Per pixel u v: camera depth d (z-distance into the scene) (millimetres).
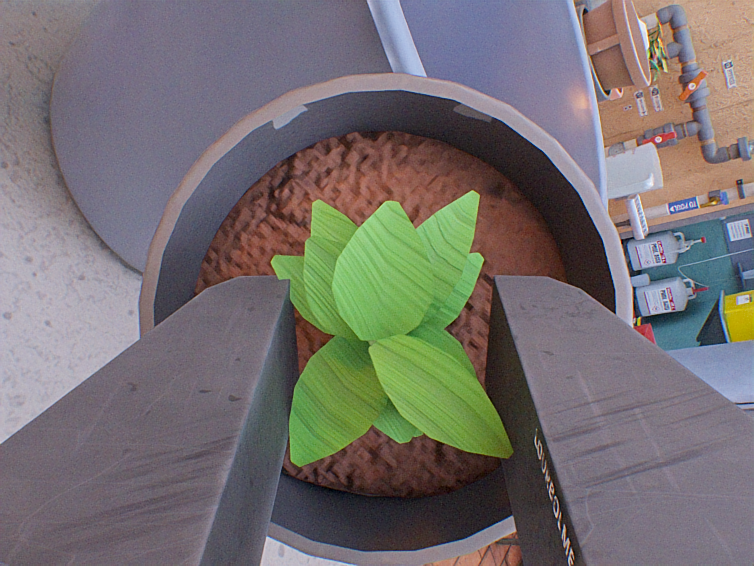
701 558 62
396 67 204
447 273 100
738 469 72
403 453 140
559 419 80
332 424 114
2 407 336
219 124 273
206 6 258
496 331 113
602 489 70
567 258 140
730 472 72
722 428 79
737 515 66
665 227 2713
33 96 386
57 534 65
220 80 263
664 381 88
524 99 463
